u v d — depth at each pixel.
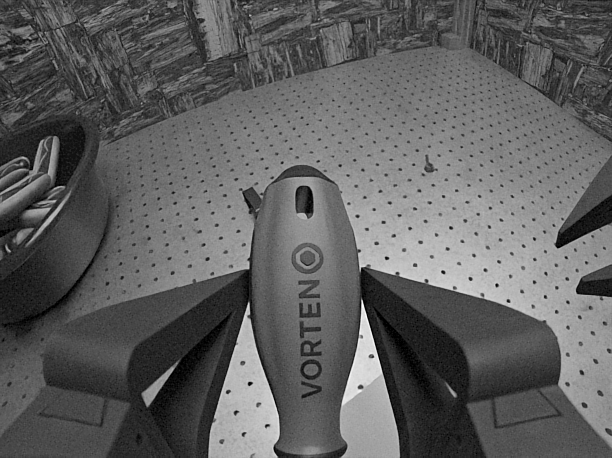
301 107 0.661
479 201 0.474
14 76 0.484
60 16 0.457
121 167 0.610
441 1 0.721
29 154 0.541
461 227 0.449
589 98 0.545
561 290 0.367
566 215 0.439
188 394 0.084
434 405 0.079
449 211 0.468
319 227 0.112
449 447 0.051
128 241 0.491
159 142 0.643
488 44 0.742
